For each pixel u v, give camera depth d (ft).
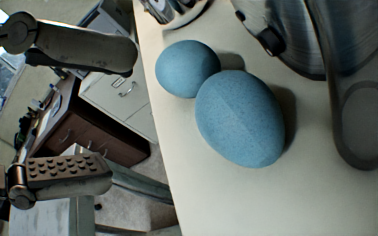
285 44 0.446
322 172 0.373
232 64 0.707
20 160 4.461
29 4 3.410
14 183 0.167
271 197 0.421
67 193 0.214
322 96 0.455
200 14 1.032
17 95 5.024
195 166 0.589
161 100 0.835
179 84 0.599
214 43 0.827
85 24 3.044
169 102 0.799
